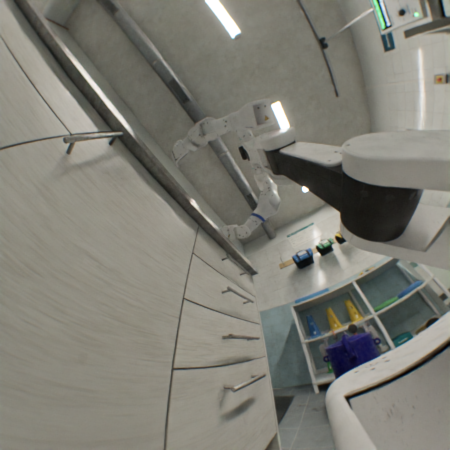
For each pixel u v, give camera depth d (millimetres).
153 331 171
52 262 94
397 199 106
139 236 246
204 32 785
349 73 980
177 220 394
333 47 800
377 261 1190
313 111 1385
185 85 1173
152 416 79
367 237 171
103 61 764
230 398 185
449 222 60
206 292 348
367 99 1154
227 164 1651
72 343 73
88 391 53
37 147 95
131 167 300
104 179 213
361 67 883
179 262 318
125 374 98
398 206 109
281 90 1246
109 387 73
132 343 133
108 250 175
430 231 107
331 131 1537
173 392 125
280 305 1617
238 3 557
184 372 163
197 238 448
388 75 661
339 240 1638
